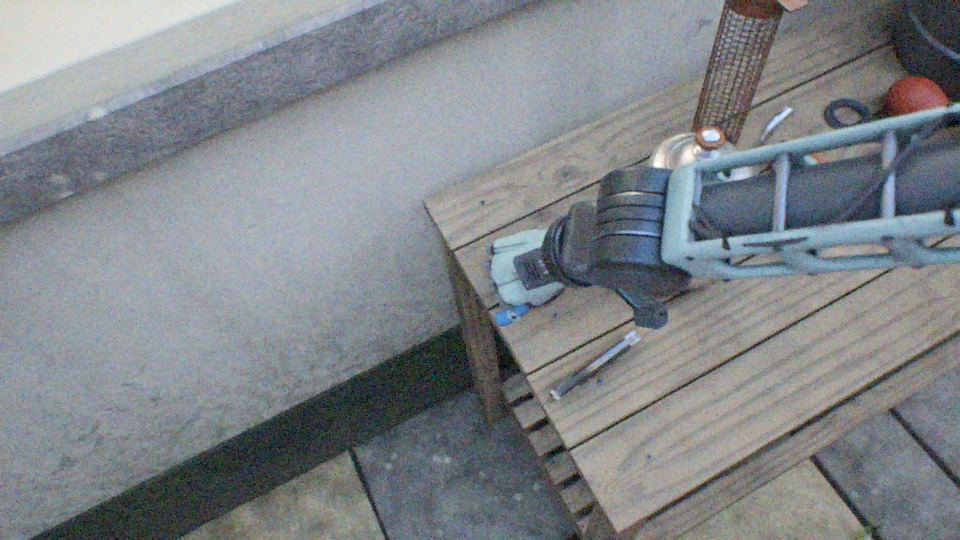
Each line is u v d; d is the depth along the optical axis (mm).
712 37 998
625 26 891
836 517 1348
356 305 1093
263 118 730
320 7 621
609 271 498
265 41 614
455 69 808
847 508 1356
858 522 1341
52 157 595
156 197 742
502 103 893
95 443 1040
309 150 796
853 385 695
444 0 666
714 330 741
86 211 712
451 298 1221
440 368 1413
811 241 386
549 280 608
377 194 913
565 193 856
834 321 734
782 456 1274
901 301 740
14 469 992
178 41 581
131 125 608
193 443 1179
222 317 954
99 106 587
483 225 841
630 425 694
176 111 619
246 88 636
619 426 694
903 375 1335
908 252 372
